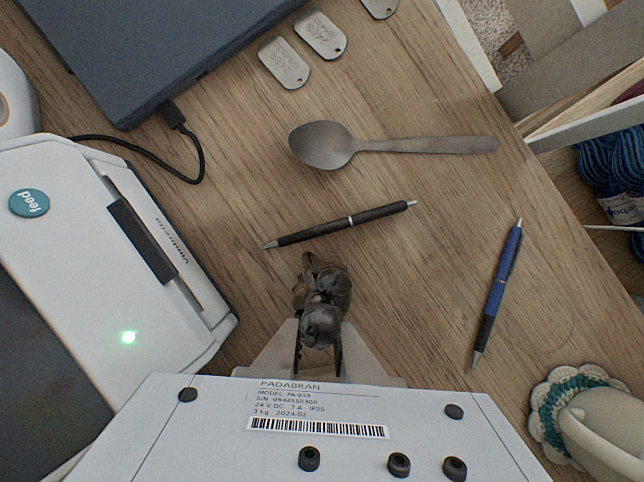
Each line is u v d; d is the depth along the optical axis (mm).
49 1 276
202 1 278
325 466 93
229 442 98
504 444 106
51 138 212
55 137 215
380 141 307
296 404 116
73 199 205
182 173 308
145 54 279
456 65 308
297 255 312
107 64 278
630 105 303
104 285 198
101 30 277
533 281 316
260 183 309
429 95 309
